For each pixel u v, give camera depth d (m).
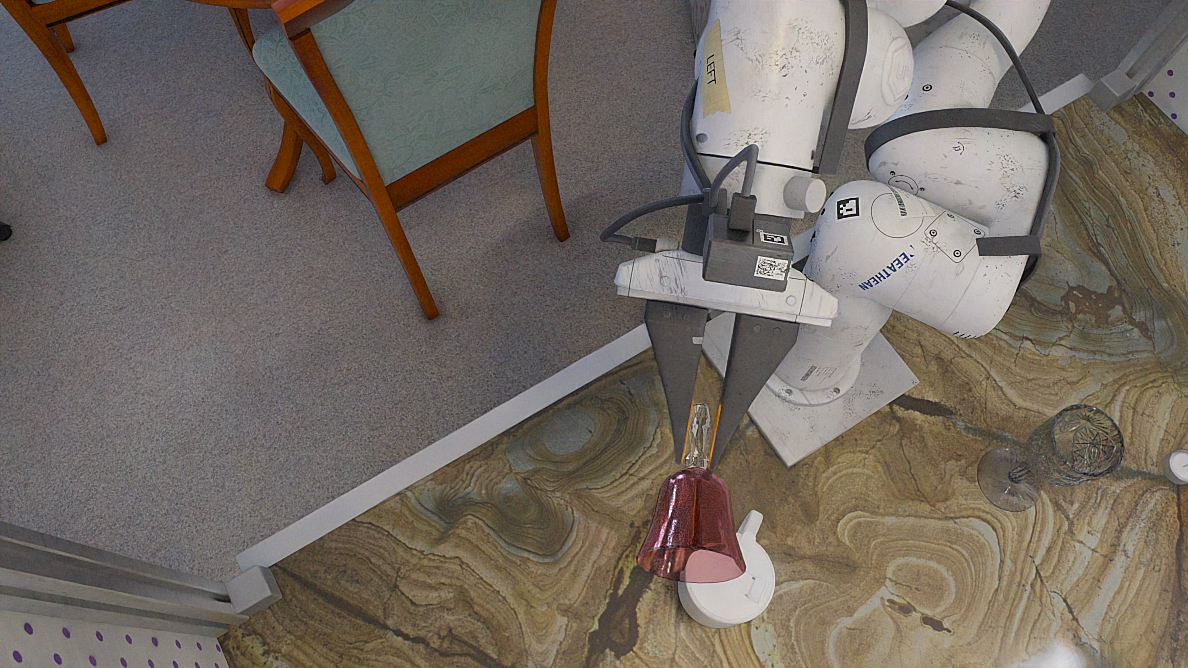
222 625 0.827
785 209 0.456
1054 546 0.868
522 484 0.897
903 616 0.841
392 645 0.832
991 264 0.637
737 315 0.496
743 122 0.443
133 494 1.697
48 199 1.985
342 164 1.533
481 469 0.904
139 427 1.755
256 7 1.260
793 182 0.449
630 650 0.830
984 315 0.646
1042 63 2.145
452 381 1.795
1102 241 1.016
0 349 1.827
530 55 1.383
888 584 0.854
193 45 2.175
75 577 0.554
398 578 0.858
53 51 1.774
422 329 1.844
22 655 0.514
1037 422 0.923
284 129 1.949
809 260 0.736
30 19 1.685
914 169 0.696
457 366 1.809
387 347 1.827
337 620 0.841
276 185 1.957
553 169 1.721
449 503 0.889
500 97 1.440
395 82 1.215
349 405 1.774
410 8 1.066
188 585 0.737
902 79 0.494
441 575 0.859
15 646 0.512
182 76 2.133
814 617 0.842
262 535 1.665
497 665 0.824
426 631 0.837
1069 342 0.961
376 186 1.429
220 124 2.070
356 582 0.856
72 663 0.564
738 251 0.394
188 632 0.767
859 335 0.770
